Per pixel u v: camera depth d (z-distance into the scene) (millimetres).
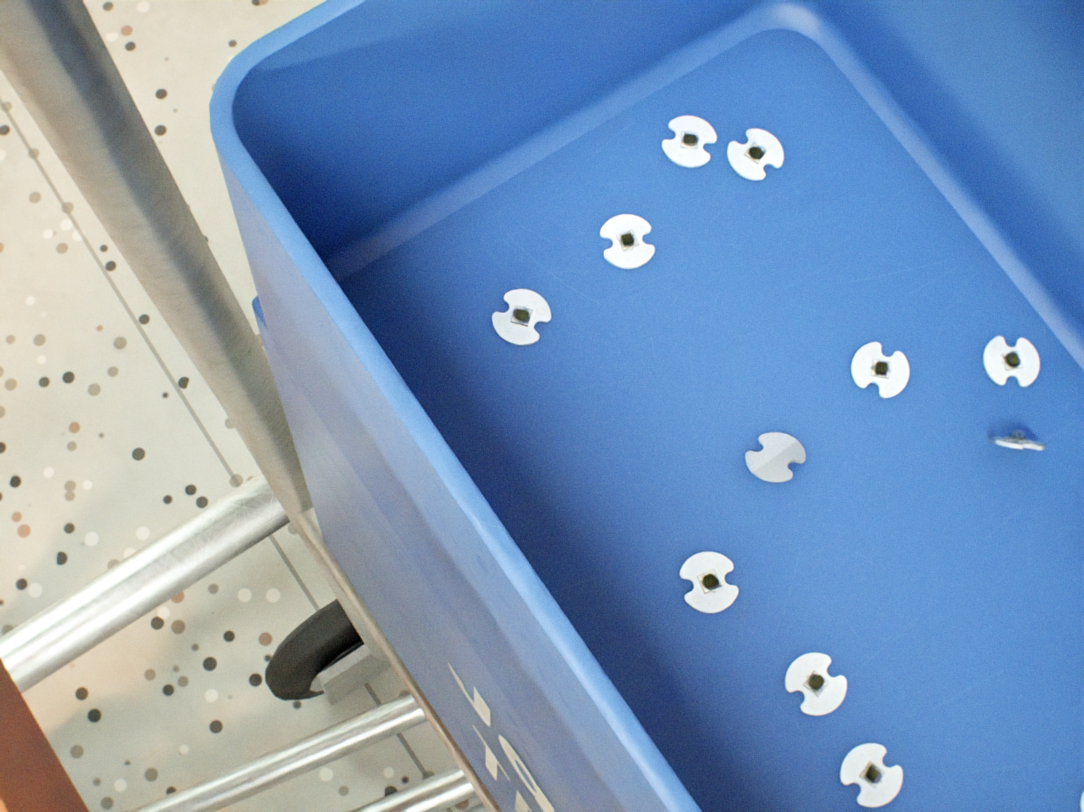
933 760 442
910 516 464
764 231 492
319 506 697
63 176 1369
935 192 497
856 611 455
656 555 459
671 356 478
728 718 445
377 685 1238
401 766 1219
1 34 362
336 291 358
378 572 633
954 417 474
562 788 508
